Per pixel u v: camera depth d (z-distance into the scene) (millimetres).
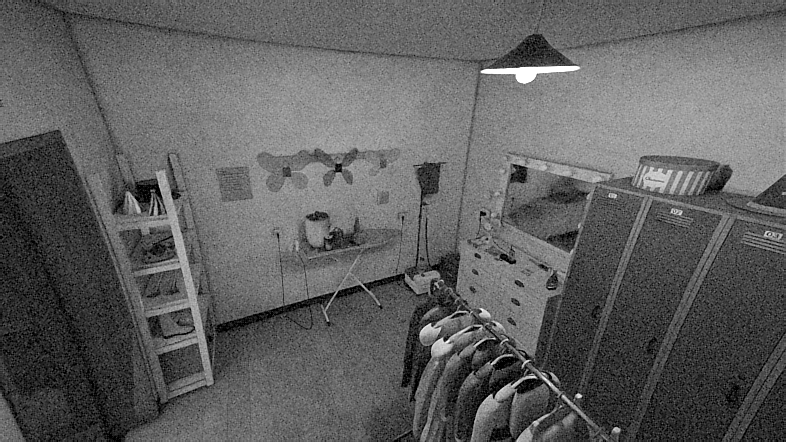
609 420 2325
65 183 1732
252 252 3036
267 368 2781
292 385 2630
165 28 2231
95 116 2138
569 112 2652
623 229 2013
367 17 1523
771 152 1813
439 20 1560
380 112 3115
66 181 1730
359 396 2545
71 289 1910
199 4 1486
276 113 2695
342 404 2484
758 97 1826
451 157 3725
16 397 1181
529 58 955
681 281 1821
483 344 1515
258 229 2981
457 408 1354
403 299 3680
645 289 1970
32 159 1656
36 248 1783
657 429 2076
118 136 2319
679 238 1794
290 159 2863
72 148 1775
